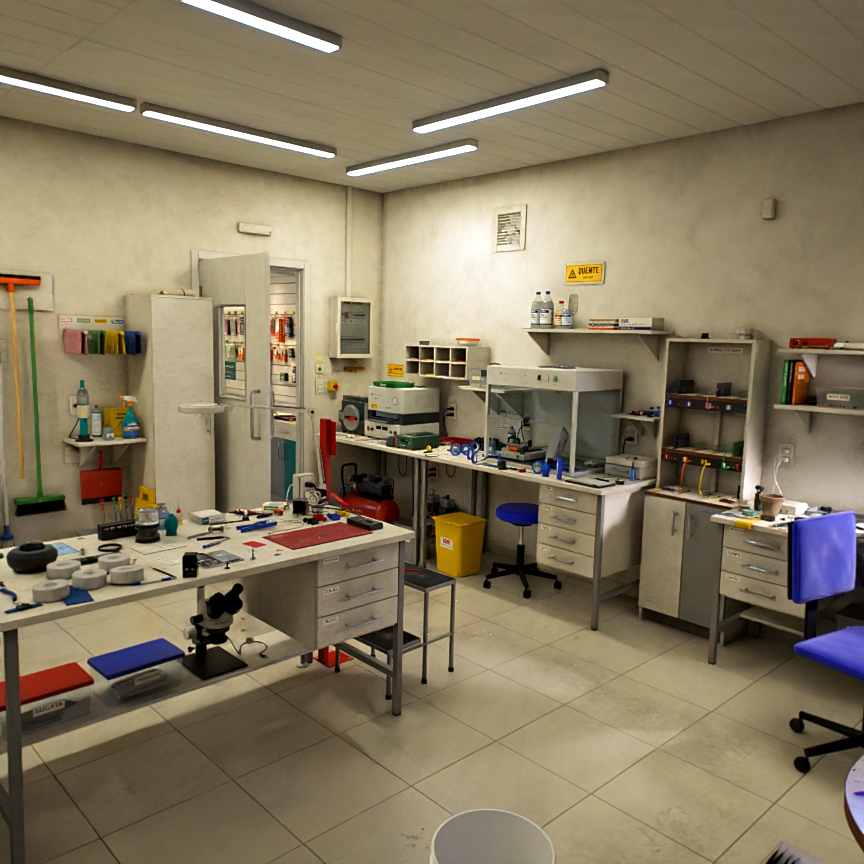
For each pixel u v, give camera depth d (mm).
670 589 4174
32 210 4440
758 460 4044
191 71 3416
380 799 2614
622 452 4706
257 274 4639
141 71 3447
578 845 2411
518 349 5258
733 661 3822
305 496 3475
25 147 4382
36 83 3560
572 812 2574
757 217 4007
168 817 2498
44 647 3775
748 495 4007
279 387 7522
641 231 4504
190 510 4900
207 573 2485
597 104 3717
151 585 2359
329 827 2464
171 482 4789
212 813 2522
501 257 5311
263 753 2876
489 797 2642
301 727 3068
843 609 3661
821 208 3780
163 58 3270
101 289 4751
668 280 4399
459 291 5634
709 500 4033
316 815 2522
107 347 4658
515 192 5179
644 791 2707
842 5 2607
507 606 4491
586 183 4760
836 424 3798
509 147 4591
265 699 3291
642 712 3272
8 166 4335
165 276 5019
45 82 3585
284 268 5674
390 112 3938
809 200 3818
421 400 5608
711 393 4249
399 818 2516
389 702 3291
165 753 2865
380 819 2509
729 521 3610
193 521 3146
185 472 4846
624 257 4599
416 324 6007
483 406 5540
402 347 6151
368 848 2370
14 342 4399
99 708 2782
